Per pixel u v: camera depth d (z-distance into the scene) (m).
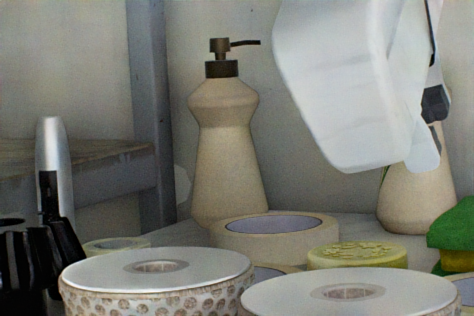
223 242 0.896
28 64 1.265
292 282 0.545
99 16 1.207
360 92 0.491
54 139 0.792
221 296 0.561
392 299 0.502
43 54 1.252
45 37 1.247
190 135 1.171
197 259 0.609
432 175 0.958
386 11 0.535
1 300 0.709
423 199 0.956
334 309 0.492
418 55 0.557
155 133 1.154
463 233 0.762
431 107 0.621
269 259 0.878
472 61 1.011
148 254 0.628
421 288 0.518
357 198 1.087
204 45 1.147
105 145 1.157
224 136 1.030
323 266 0.802
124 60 1.199
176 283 0.557
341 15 0.490
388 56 0.515
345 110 0.497
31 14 1.253
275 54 0.502
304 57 0.495
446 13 1.016
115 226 1.236
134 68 1.155
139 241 0.912
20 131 1.284
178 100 1.172
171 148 1.177
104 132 1.225
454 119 1.027
